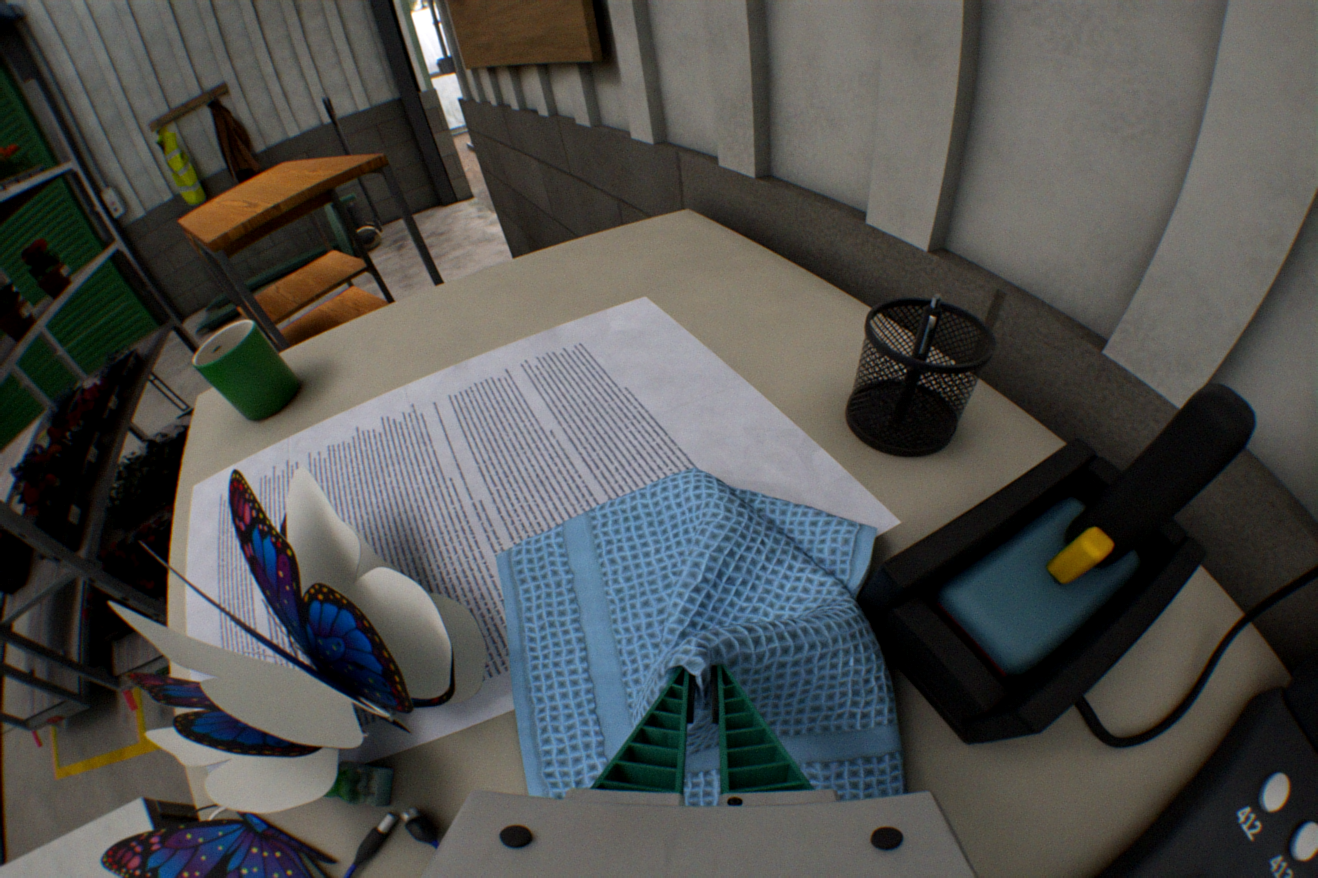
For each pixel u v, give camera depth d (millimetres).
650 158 710
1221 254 182
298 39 1831
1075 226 281
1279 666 195
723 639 196
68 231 1733
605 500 351
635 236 615
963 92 272
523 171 1374
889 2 246
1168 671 223
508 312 522
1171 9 103
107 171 1694
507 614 297
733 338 455
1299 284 150
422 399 441
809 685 219
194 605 313
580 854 75
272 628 299
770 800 105
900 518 321
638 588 295
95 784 788
